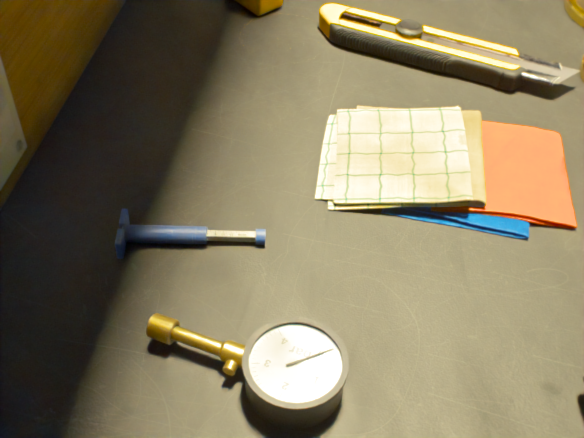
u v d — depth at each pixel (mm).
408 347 423
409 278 457
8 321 425
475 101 580
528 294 452
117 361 409
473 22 658
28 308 431
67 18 546
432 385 406
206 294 443
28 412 387
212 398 396
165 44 617
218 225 481
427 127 533
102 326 425
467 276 460
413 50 598
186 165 519
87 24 585
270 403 367
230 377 405
